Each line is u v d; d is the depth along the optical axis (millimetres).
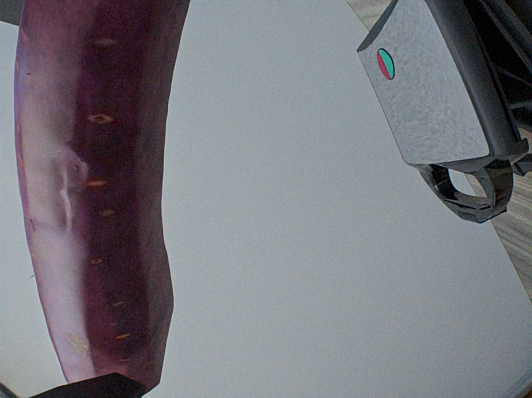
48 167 64
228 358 712
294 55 611
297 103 628
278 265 683
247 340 708
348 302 715
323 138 645
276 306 699
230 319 694
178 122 613
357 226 685
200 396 724
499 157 283
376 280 713
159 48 59
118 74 56
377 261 704
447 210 701
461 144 315
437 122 337
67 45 52
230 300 686
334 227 680
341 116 641
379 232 692
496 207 332
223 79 607
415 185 682
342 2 601
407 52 334
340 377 752
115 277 80
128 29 53
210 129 621
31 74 55
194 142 622
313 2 596
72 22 50
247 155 637
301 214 668
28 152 63
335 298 710
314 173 656
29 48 53
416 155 415
